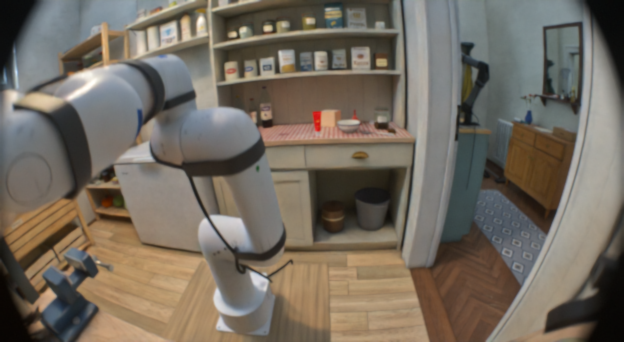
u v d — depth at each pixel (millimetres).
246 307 461
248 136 282
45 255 1183
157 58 246
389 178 1996
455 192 1527
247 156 281
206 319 498
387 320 1149
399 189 1677
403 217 1591
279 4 1474
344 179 2039
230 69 1583
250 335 464
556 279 295
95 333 242
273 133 1635
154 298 1291
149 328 1058
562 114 1590
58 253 1339
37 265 1074
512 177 2235
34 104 90
